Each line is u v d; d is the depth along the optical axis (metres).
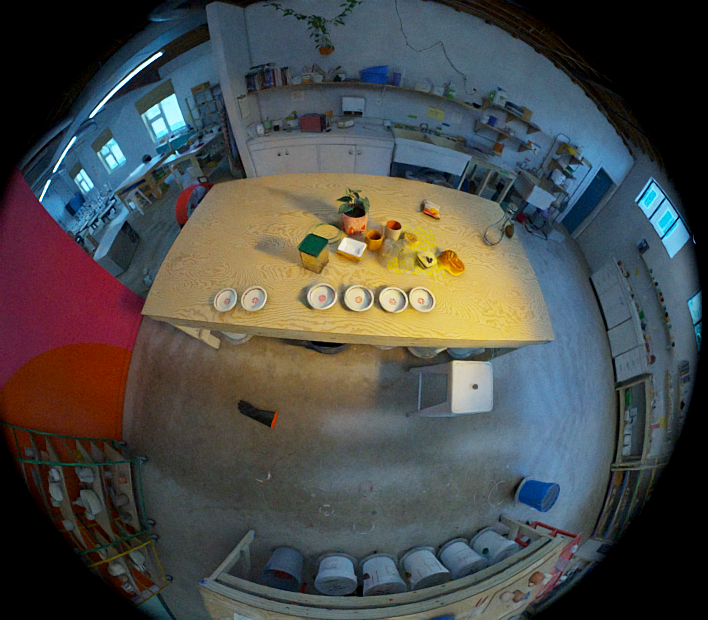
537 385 1.481
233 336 1.536
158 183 2.775
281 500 1.154
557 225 2.452
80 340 0.856
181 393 1.479
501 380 1.540
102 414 0.986
